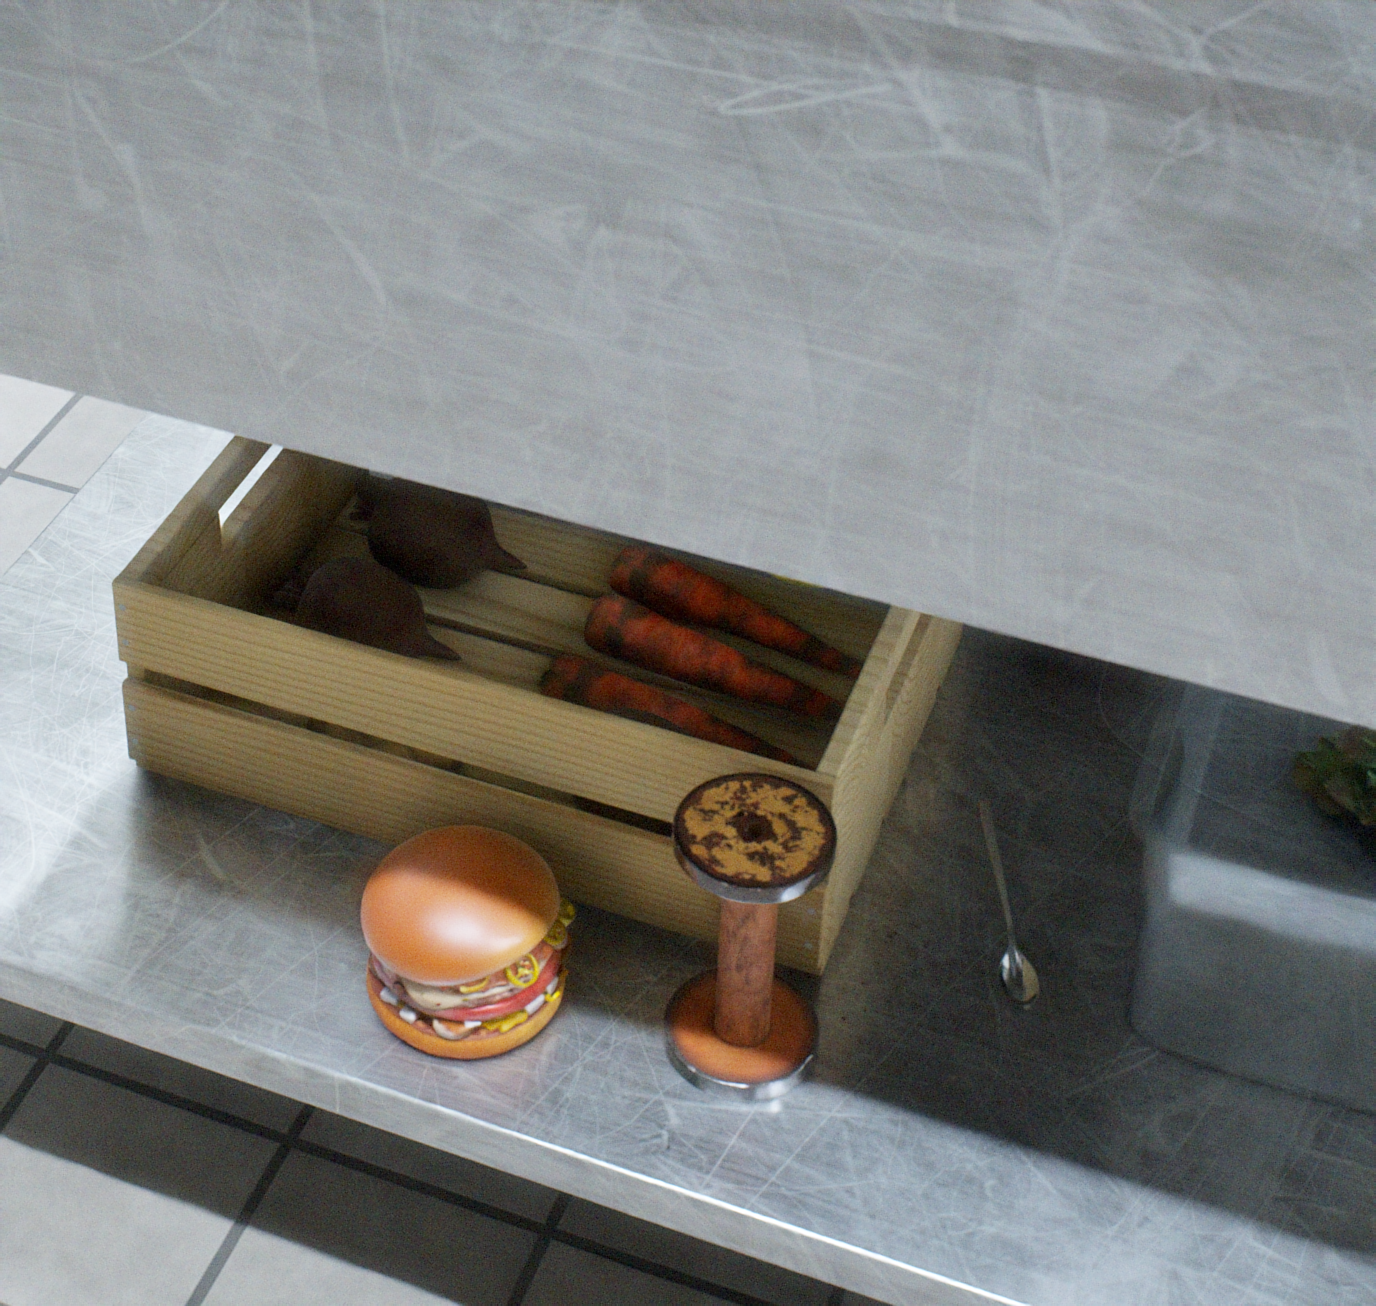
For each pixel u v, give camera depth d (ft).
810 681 5.218
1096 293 3.100
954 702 5.202
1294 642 3.231
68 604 5.443
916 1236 4.187
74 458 6.924
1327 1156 4.313
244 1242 4.945
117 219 3.629
